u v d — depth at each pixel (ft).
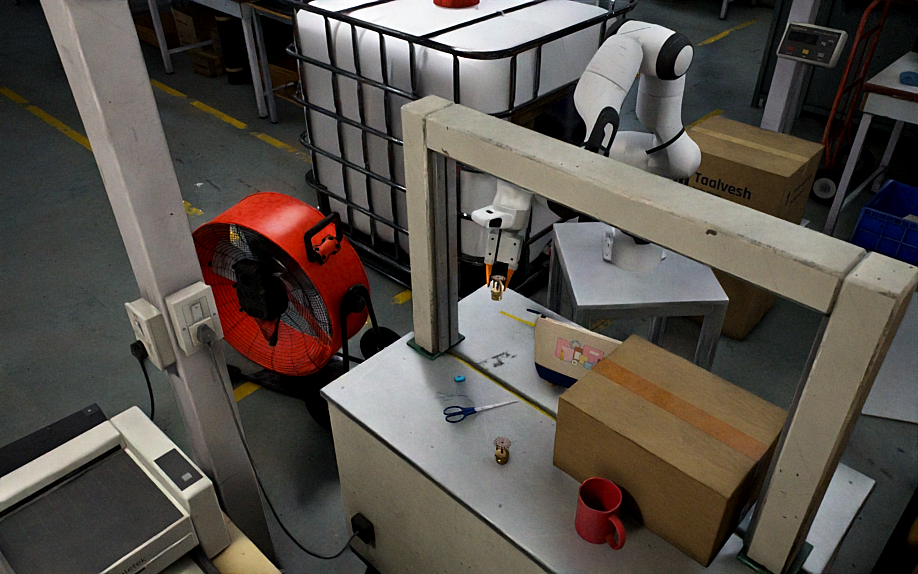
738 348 9.919
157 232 4.595
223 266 8.847
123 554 3.924
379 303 10.679
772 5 23.982
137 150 4.288
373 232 10.930
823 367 3.519
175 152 14.783
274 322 8.954
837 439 3.649
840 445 3.727
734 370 9.555
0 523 4.088
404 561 6.068
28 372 9.426
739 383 9.354
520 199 5.262
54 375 9.381
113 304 10.612
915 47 11.217
